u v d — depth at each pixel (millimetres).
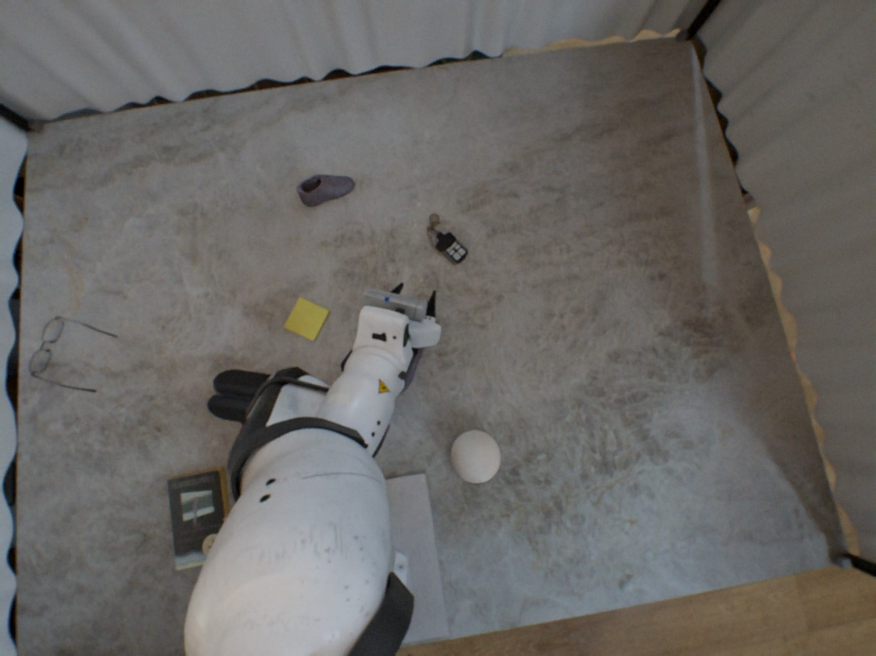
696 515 708
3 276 755
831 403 714
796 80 673
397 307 481
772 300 778
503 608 681
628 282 784
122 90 818
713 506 711
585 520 707
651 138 839
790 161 712
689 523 706
